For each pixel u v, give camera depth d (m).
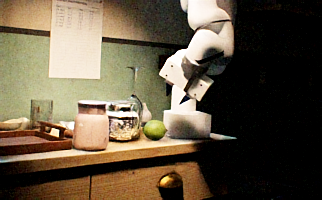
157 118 1.941
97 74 1.711
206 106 2.148
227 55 1.241
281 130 2.603
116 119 1.281
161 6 1.907
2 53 1.460
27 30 1.511
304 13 2.226
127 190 1.239
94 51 1.696
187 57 1.245
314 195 2.070
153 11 1.879
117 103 1.291
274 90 2.522
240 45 2.287
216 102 2.195
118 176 1.214
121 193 1.226
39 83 1.556
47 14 1.557
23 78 1.515
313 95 2.815
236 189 1.778
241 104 2.330
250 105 2.383
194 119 1.461
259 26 2.382
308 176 2.081
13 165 0.998
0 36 1.451
